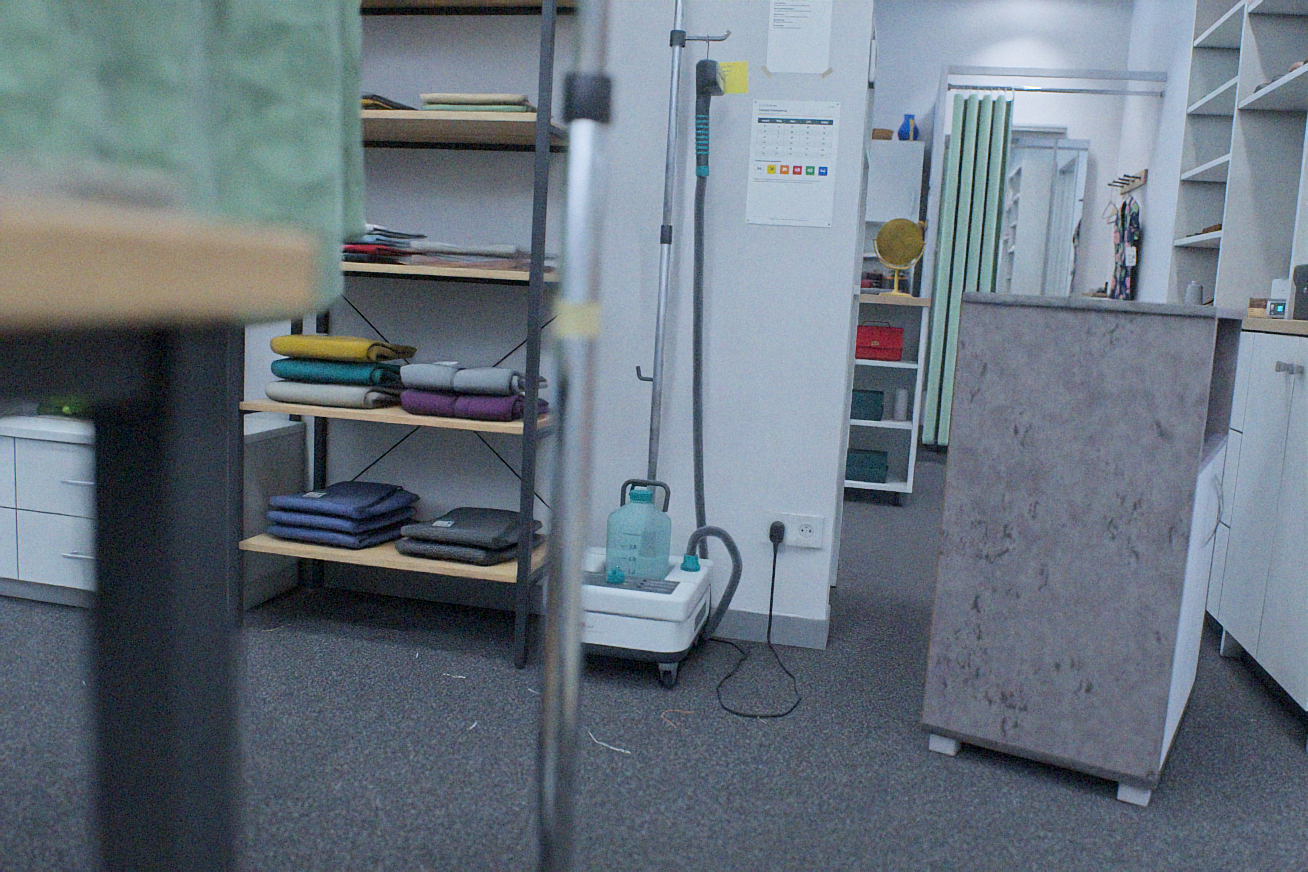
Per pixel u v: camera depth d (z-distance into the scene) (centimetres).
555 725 83.1
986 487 205.6
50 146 68.8
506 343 285.2
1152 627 191.8
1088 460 195.4
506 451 288.7
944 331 605.1
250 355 301.5
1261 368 269.6
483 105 242.6
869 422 468.8
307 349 255.0
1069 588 198.9
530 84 275.7
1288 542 241.5
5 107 66.8
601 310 278.7
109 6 74.3
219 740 41.7
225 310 36.6
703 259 259.6
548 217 278.8
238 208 93.2
